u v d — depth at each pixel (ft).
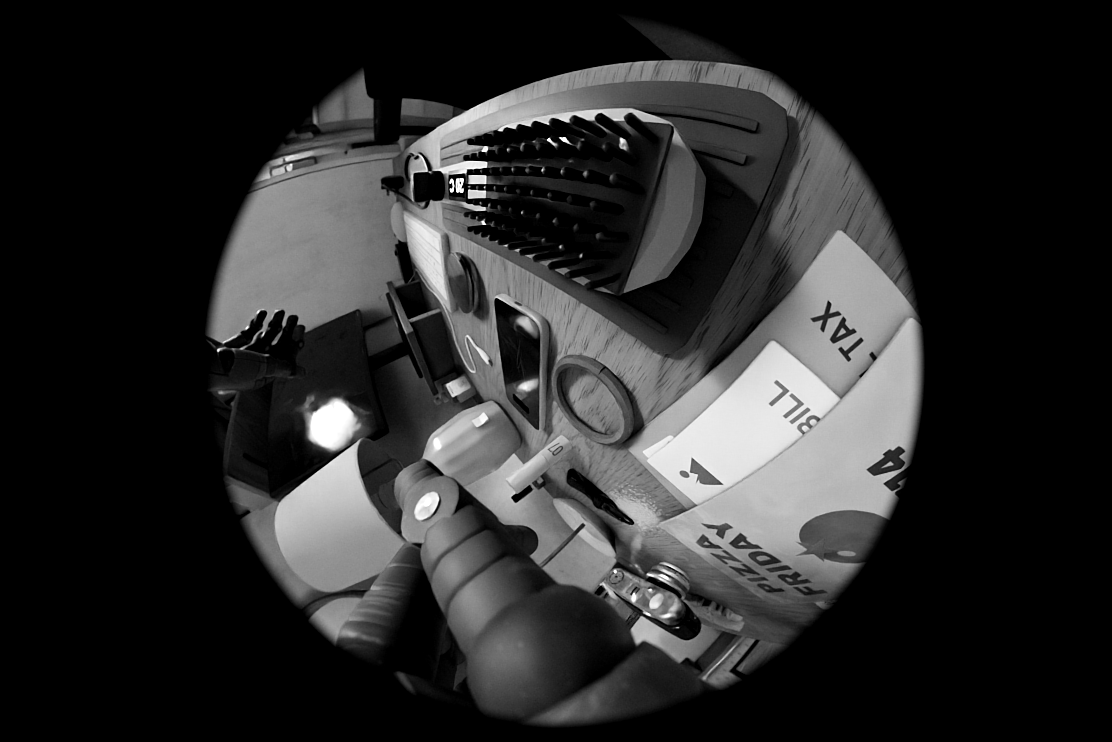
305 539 0.350
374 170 1.156
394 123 0.741
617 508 0.667
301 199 0.817
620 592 0.525
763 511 0.246
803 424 0.178
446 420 1.622
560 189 0.197
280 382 0.904
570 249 0.187
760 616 0.315
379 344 2.016
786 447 0.202
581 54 0.518
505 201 0.259
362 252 1.572
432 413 1.633
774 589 0.246
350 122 2.037
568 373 0.538
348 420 0.951
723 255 0.190
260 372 0.297
